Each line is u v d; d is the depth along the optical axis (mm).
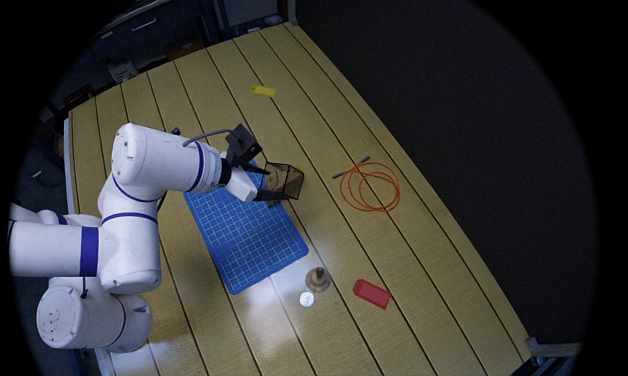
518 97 511
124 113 1090
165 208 930
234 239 888
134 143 357
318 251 876
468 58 576
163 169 401
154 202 476
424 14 615
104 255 388
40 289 1535
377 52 869
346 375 753
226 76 1150
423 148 900
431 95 751
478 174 728
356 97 1099
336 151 1006
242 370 758
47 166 1621
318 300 824
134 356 766
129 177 374
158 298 826
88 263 374
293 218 915
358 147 1012
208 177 471
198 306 818
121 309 691
